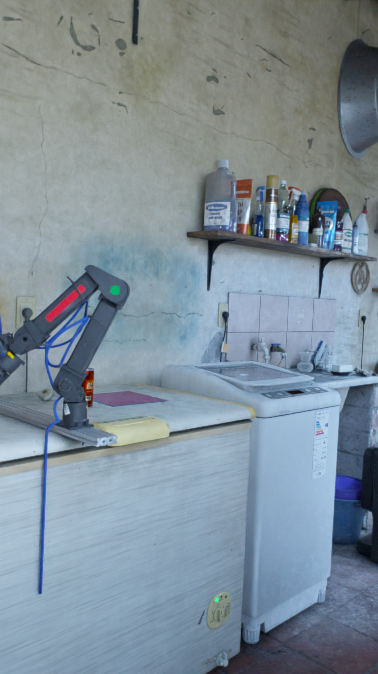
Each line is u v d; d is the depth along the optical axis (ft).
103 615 5.351
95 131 7.891
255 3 10.000
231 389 7.372
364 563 9.724
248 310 10.395
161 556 5.823
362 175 12.913
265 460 7.085
